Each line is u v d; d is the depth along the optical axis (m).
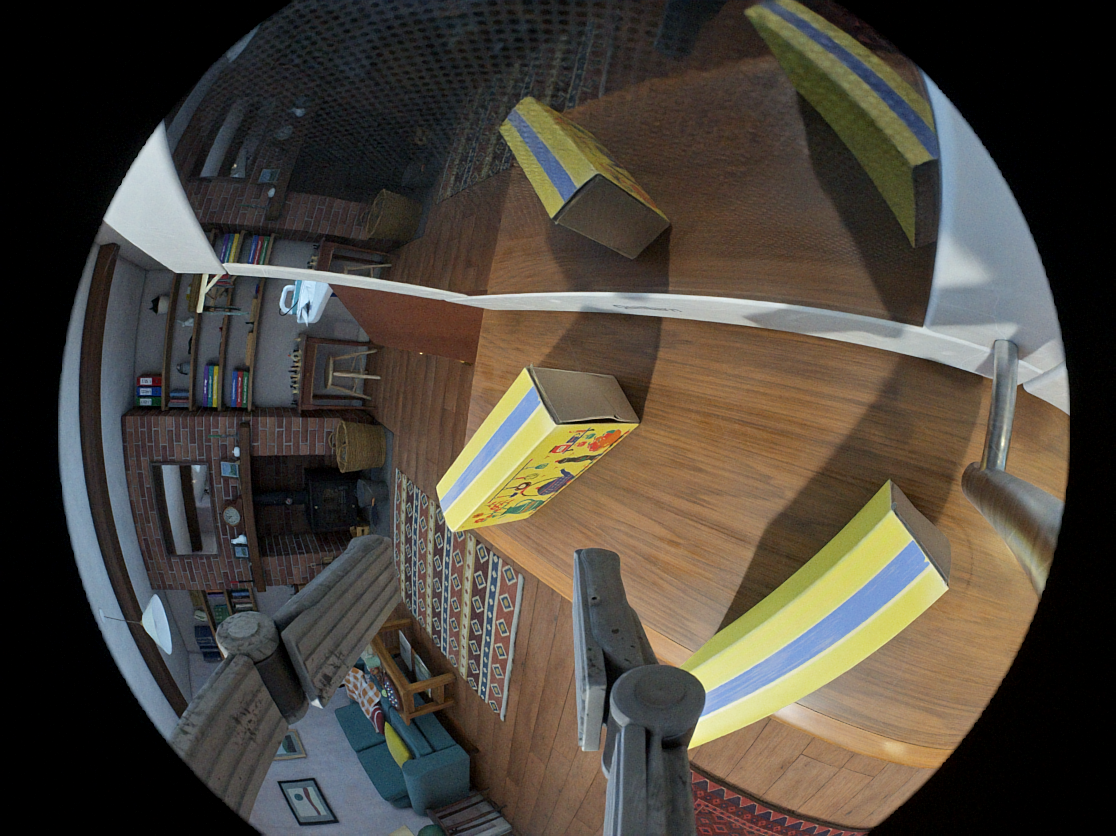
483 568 2.022
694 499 0.208
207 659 2.442
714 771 1.012
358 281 0.210
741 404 0.189
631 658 0.069
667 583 0.218
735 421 0.191
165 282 1.946
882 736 0.107
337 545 3.404
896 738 0.099
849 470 0.148
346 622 0.086
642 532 0.232
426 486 2.511
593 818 1.419
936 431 0.116
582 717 0.067
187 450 2.167
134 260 1.308
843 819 0.546
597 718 0.064
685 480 0.212
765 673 0.108
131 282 1.449
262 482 3.034
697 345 0.207
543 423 0.192
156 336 2.011
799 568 0.163
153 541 1.930
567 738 1.573
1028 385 0.065
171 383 2.227
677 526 0.215
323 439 3.052
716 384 0.199
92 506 0.924
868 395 0.141
